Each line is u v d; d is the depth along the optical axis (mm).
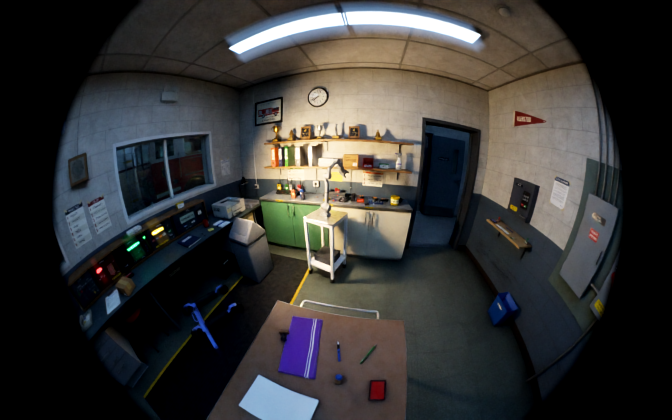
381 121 2090
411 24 711
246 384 352
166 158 1279
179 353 611
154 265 840
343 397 364
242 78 1812
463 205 2331
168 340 662
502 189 1531
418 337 1152
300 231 2458
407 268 2186
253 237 1743
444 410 351
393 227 2139
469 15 352
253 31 809
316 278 2044
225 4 340
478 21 359
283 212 2403
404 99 1903
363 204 2148
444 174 3576
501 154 1496
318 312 838
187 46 589
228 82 1799
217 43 788
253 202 2568
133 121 617
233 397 260
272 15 660
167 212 1306
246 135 2543
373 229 2207
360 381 440
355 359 556
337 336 688
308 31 990
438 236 2988
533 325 481
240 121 2468
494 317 992
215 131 1986
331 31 1012
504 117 1270
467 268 1983
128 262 611
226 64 1263
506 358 499
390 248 2257
